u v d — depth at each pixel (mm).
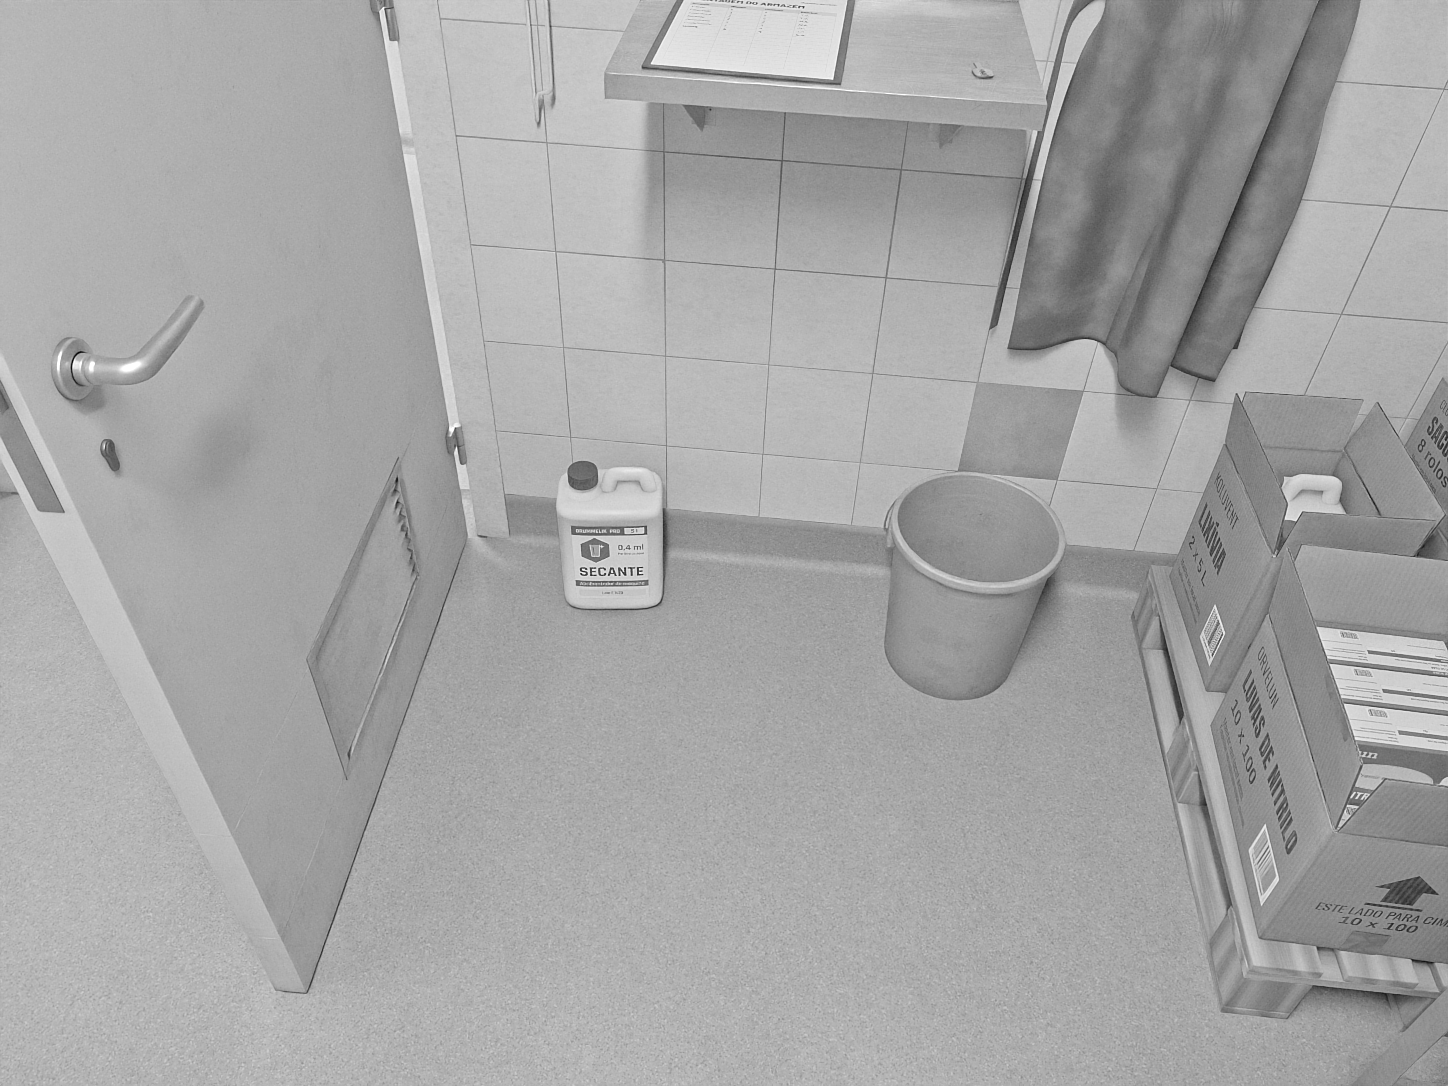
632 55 1320
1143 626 2095
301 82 1355
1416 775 1498
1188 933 1693
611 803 1825
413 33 1620
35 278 893
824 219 1759
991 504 2011
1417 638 1619
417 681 1997
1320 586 1592
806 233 1777
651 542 2028
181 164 1098
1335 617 1619
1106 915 1710
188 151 1109
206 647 1214
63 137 916
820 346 1914
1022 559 2017
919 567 1817
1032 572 1993
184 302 1017
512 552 2250
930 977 1627
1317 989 1635
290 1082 1489
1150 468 2019
